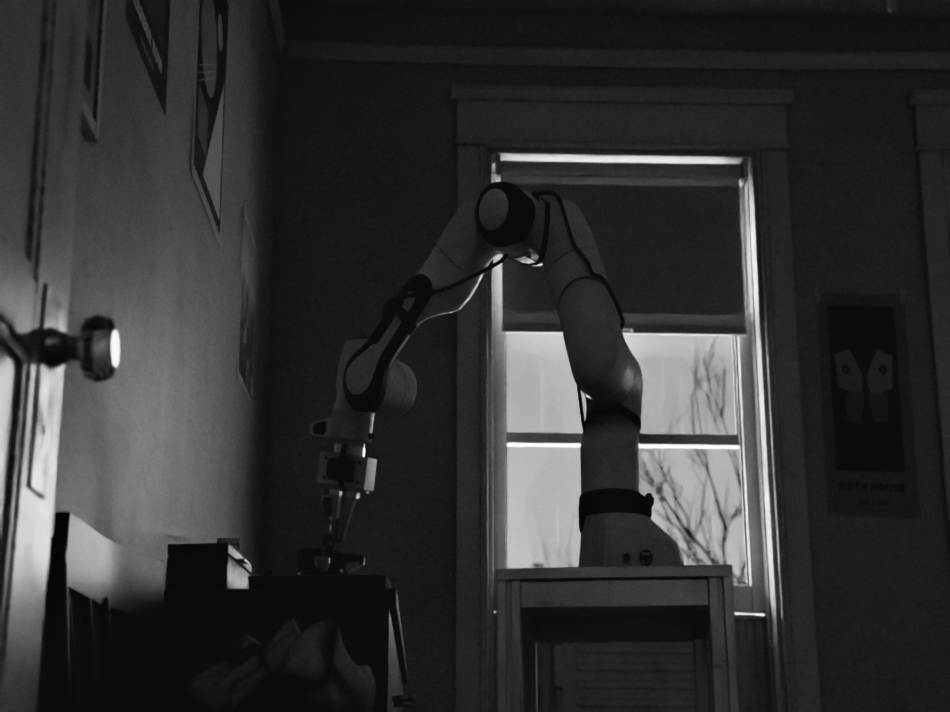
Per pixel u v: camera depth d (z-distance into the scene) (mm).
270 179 4245
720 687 2061
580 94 4444
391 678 2358
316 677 1686
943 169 4461
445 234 2608
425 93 4454
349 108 4427
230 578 2254
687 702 3873
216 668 1759
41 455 1232
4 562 1153
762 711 4165
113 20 2181
